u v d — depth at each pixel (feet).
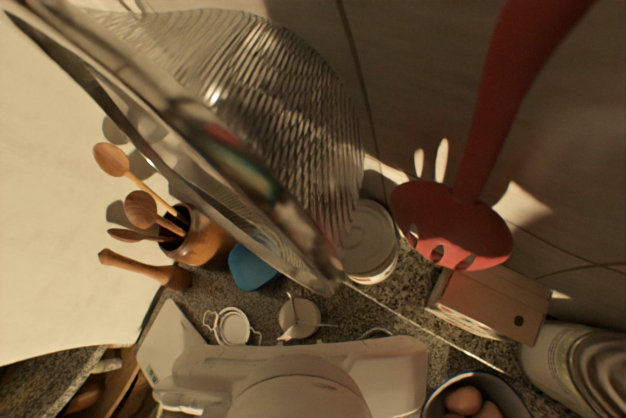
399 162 0.520
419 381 0.501
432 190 0.285
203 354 0.601
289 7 0.284
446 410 1.059
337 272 0.290
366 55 0.308
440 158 0.421
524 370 0.654
